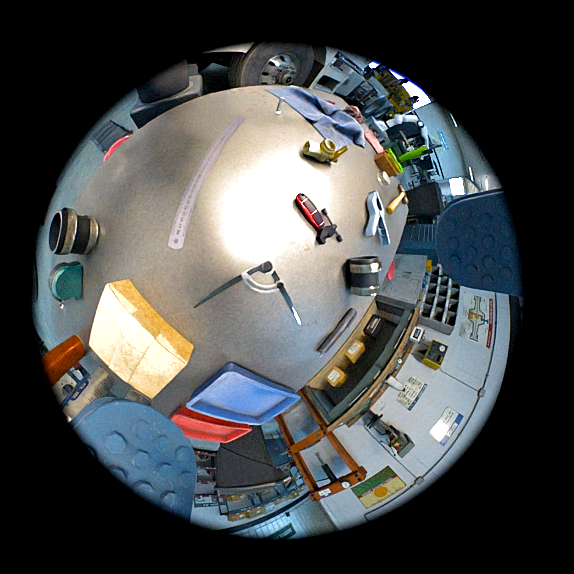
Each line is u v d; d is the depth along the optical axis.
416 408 0.501
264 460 0.506
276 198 0.173
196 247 0.150
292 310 0.224
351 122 0.124
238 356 0.210
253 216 0.169
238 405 0.235
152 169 0.081
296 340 0.250
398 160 0.175
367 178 0.239
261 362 0.231
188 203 0.128
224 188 0.142
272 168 0.156
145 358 0.103
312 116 0.123
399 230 0.363
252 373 0.224
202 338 0.179
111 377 0.091
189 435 0.172
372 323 1.471
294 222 0.194
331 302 0.263
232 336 0.198
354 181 0.222
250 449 0.614
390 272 1.545
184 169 0.107
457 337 0.510
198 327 0.173
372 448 0.490
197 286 0.162
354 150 0.201
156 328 0.122
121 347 0.083
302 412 1.529
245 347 0.211
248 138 0.123
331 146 0.138
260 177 0.155
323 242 0.207
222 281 0.174
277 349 0.237
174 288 0.148
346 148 0.126
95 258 0.068
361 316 0.330
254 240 0.178
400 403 0.708
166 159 0.086
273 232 0.186
